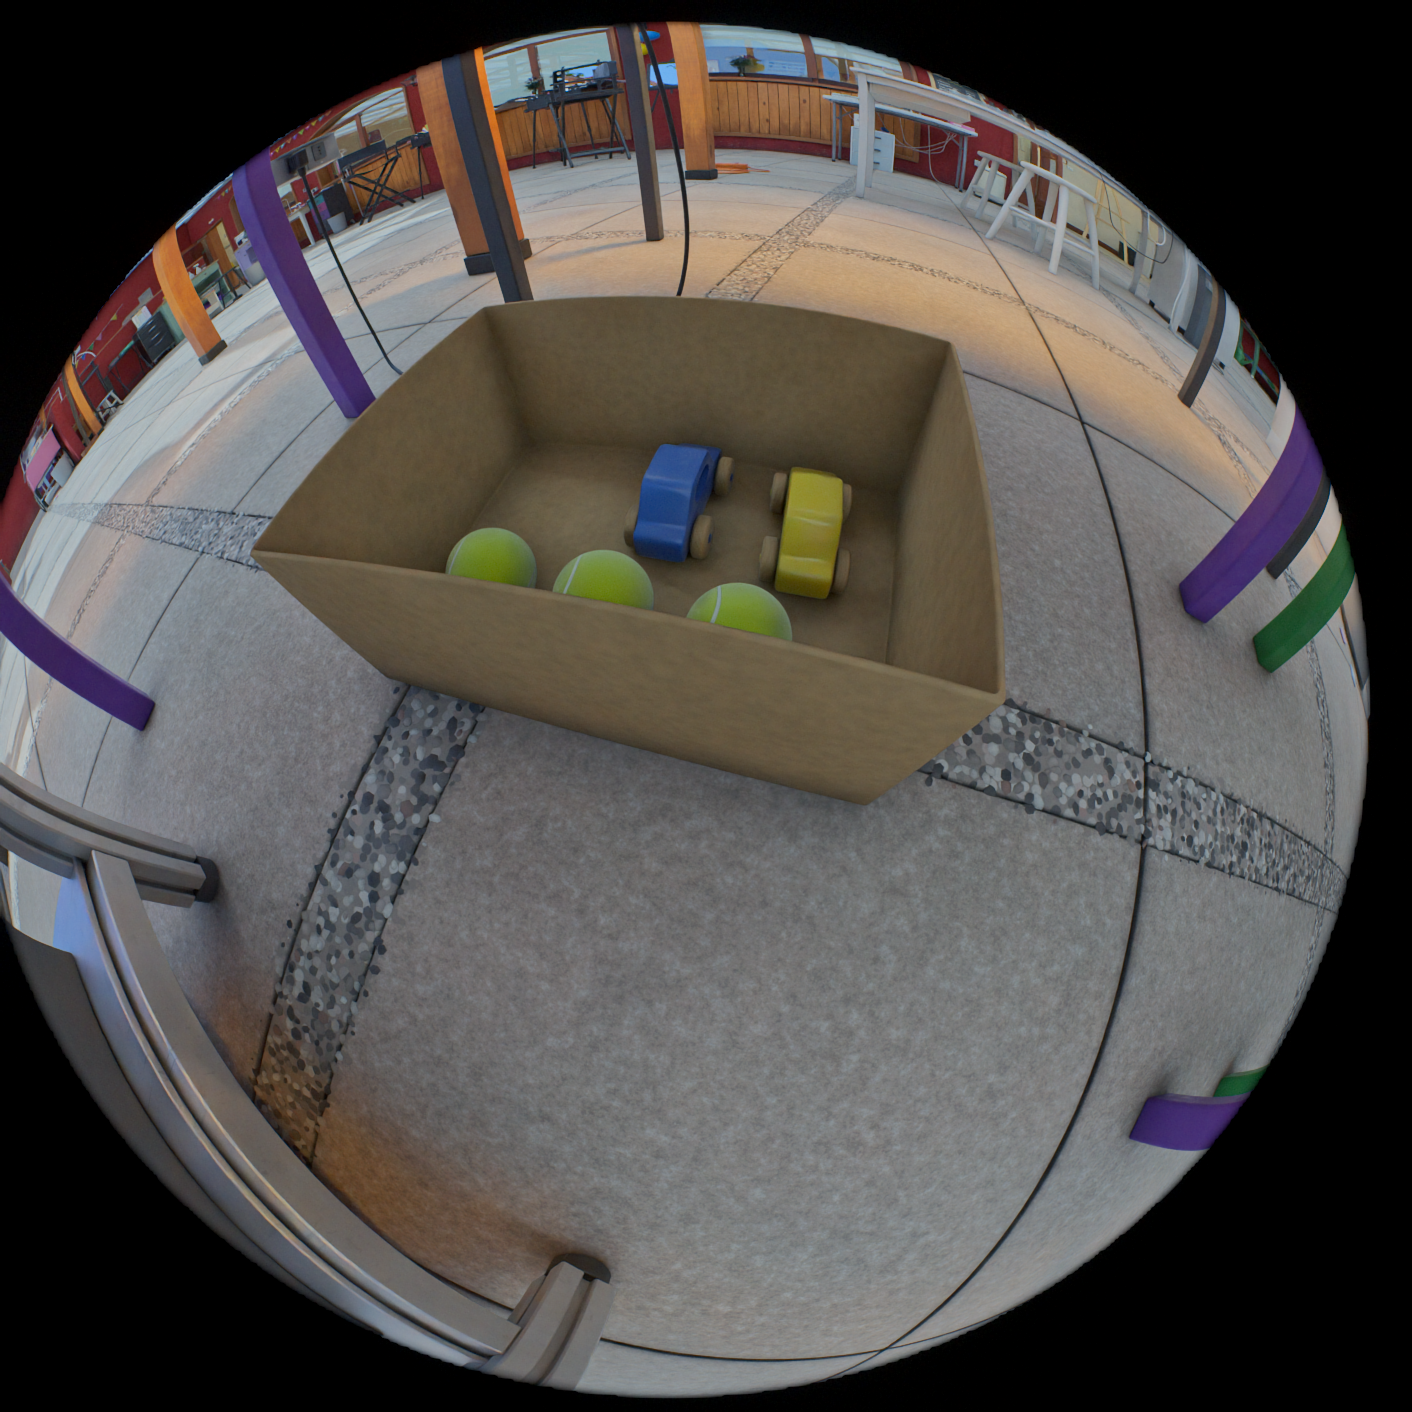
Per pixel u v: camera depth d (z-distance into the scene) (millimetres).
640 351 322
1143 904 235
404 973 264
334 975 264
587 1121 224
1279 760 247
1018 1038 218
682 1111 225
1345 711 225
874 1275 152
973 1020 228
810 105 1738
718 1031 244
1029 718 301
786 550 312
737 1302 153
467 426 346
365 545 289
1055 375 495
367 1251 94
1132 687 300
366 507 278
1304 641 211
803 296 580
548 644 204
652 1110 226
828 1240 175
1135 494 390
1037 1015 222
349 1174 198
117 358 1836
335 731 336
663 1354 121
